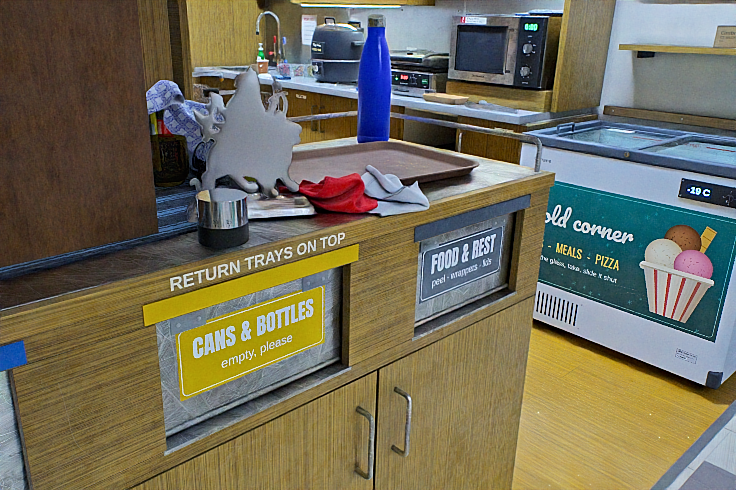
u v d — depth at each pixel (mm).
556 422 2218
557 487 1911
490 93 3043
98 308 739
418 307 1215
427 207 1084
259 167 991
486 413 1464
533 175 1347
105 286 749
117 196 857
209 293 845
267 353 978
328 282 1029
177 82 1372
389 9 3968
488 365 1412
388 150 1531
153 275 784
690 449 2100
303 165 1355
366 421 1159
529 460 2023
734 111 2723
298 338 1015
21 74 739
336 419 1098
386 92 1522
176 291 804
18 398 710
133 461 836
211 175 973
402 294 1133
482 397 1431
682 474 1987
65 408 751
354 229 996
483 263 1330
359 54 3790
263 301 945
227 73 4304
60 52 762
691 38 2782
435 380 1281
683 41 2807
